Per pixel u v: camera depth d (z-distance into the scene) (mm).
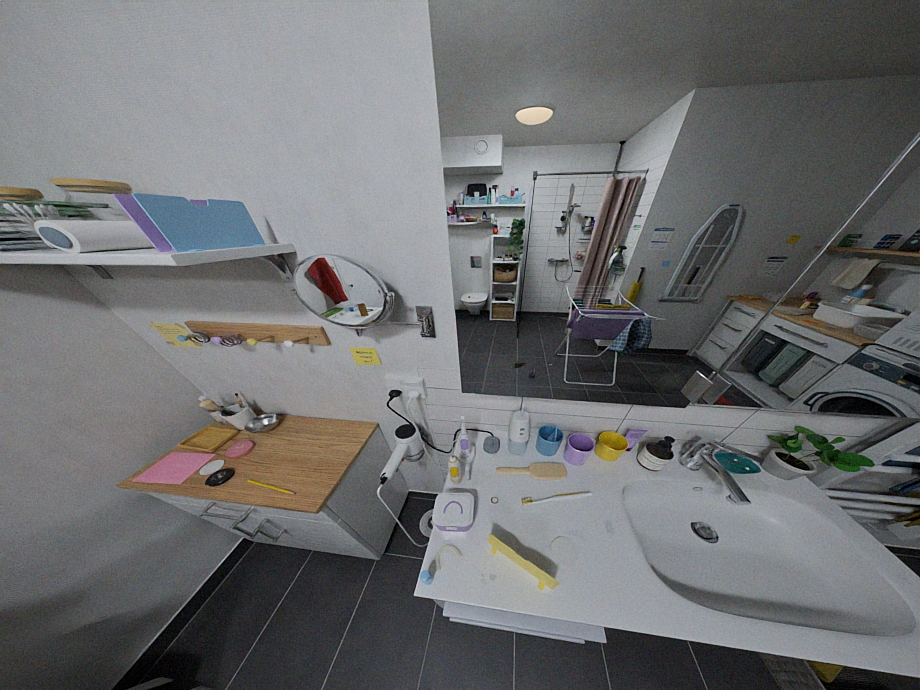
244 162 434
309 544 1009
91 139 438
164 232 343
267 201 471
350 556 1136
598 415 756
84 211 455
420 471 1169
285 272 561
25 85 400
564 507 640
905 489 624
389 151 400
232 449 805
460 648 888
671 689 807
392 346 674
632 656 869
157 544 849
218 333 699
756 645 430
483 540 575
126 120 414
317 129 393
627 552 552
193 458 789
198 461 779
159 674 841
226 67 359
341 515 759
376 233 486
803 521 644
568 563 532
